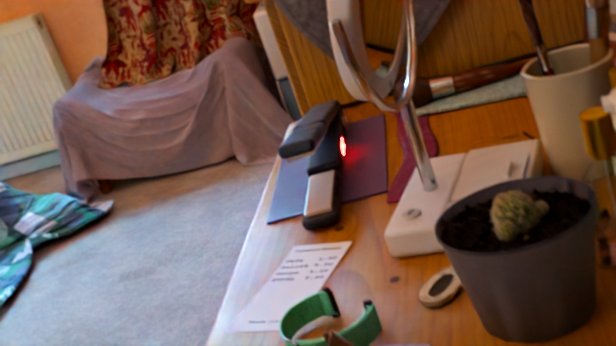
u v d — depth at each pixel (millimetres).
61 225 3357
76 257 3156
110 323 2586
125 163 3606
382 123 1030
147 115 3488
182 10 3676
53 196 3411
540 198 595
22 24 3989
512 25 1082
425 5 1062
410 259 720
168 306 2564
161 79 3627
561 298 548
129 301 2680
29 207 3407
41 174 4319
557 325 558
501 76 1012
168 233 3079
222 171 3488
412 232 710
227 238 2872
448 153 894
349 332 611
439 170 792
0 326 2823
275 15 1134
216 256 2772
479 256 538
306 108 1181
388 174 895
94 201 3669
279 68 3496
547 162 801
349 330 611
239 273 800
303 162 997
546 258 530
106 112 3519
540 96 720
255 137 3449
